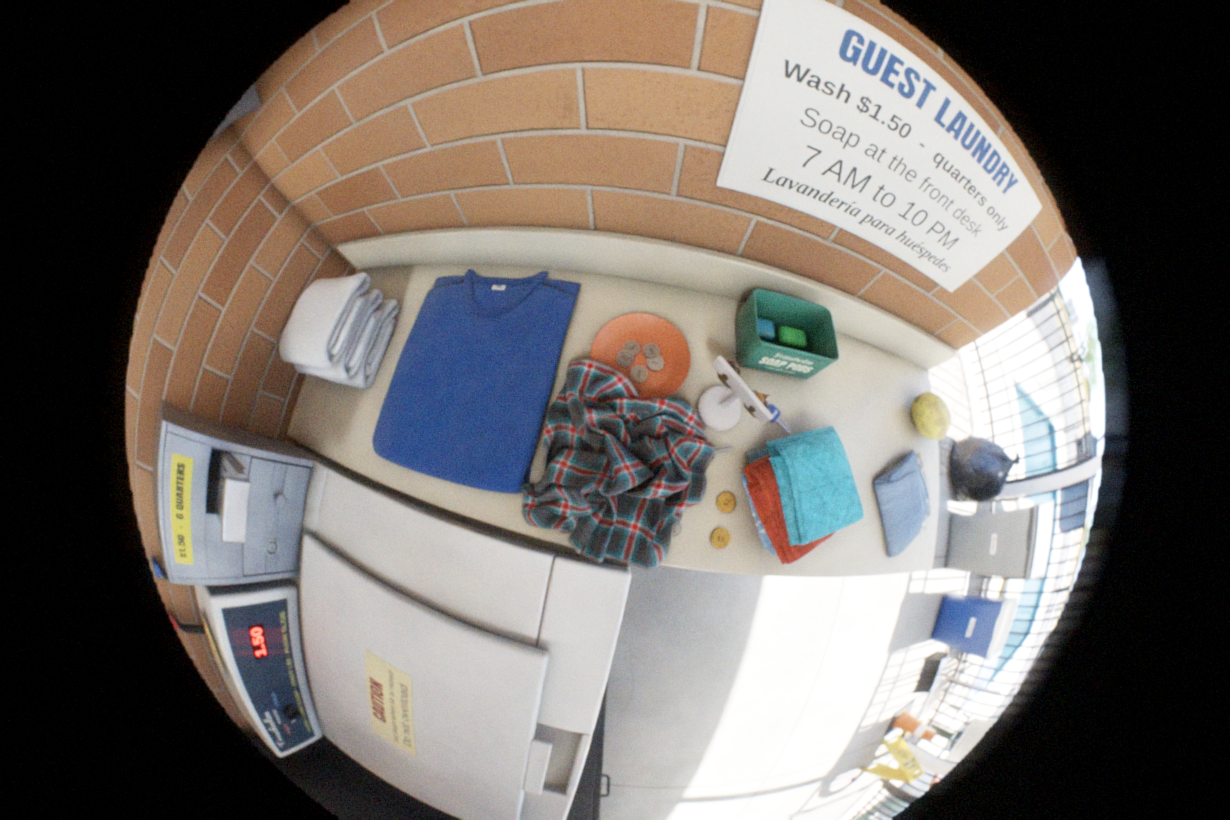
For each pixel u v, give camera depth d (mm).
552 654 273
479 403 365
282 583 244
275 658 161
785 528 287
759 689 933
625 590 296
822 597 1050
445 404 366
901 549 295
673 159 237
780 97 136
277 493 255
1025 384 1347
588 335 402
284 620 216
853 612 1010
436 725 215
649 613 1069
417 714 217
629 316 388
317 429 367
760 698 916
